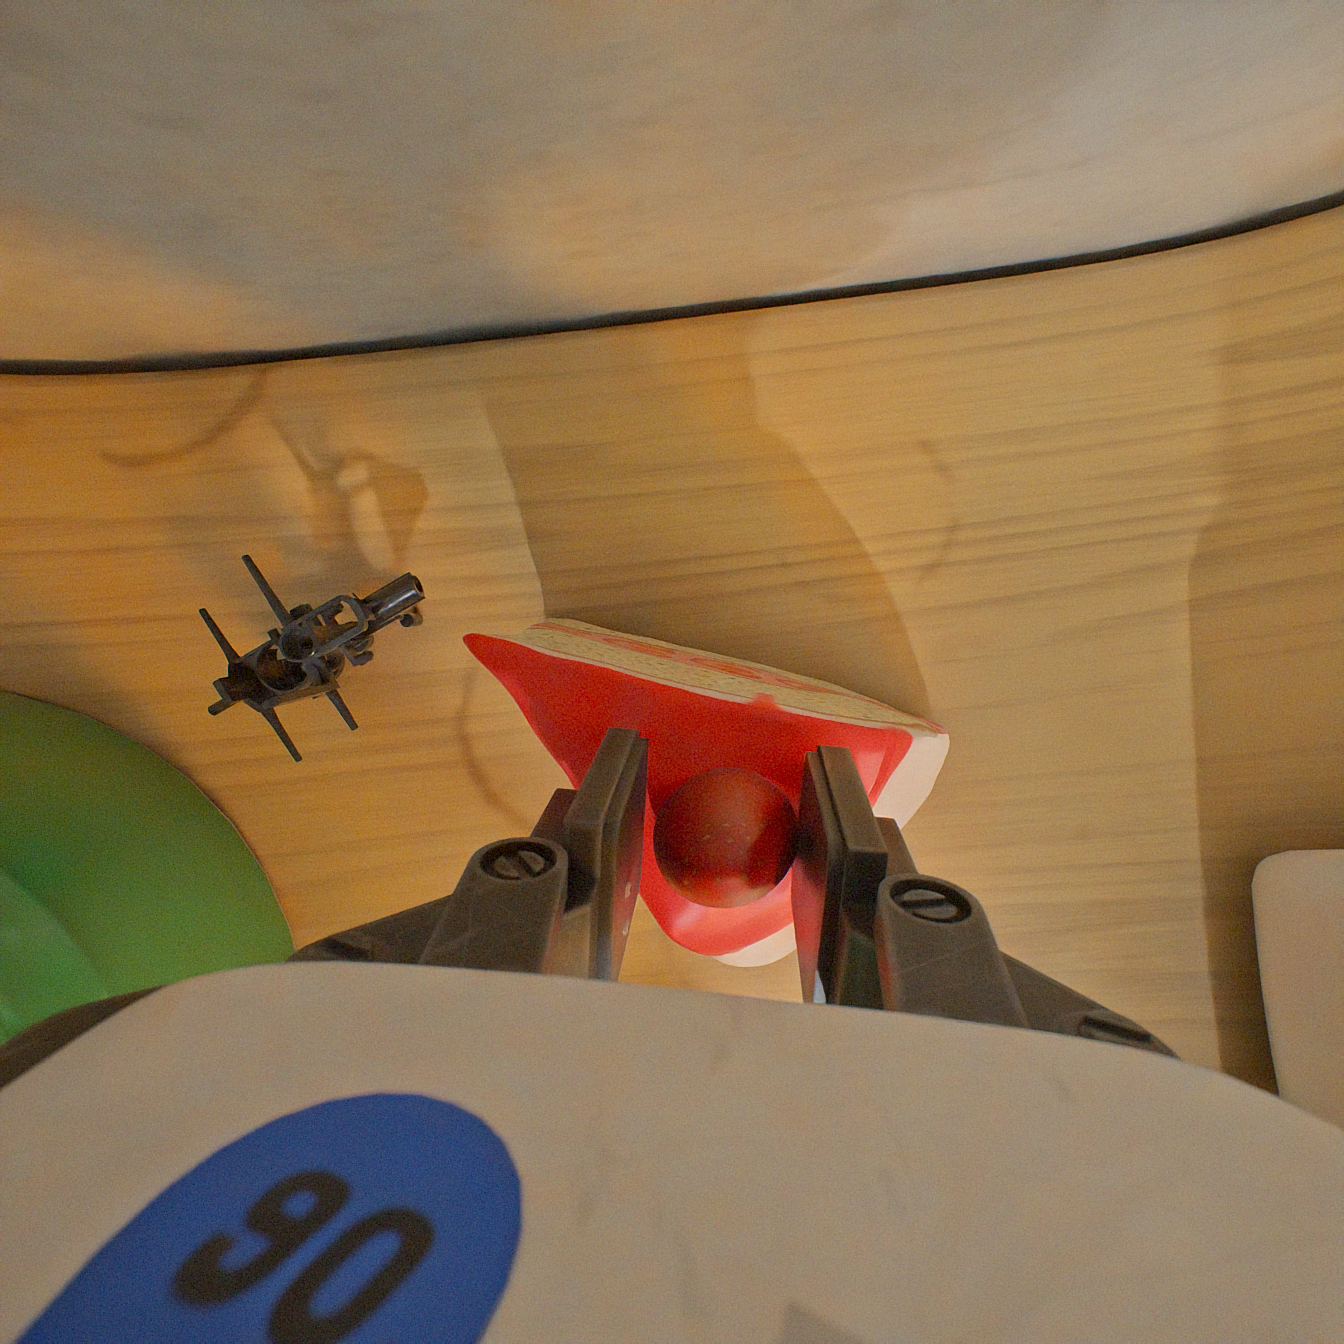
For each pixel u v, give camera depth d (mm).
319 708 212
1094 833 209
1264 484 199
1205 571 201
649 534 204
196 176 131
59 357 205
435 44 106
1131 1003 214
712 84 117
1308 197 195
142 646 211
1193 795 207
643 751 130
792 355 199
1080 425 198
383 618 182
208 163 128
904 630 205
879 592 204
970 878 211
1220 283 194
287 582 208
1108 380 197
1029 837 210
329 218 144
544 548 205
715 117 125
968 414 199
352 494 205
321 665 174
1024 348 197
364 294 177
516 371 201
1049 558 202
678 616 206
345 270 164
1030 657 205
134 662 212
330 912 218
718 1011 62
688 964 216
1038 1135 51
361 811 214
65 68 113
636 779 122
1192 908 211
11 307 179
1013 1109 54
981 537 202
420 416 203
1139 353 196
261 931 204
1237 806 207
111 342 196
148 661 211
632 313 204
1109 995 214
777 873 123
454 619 208
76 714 209
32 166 132
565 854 98
